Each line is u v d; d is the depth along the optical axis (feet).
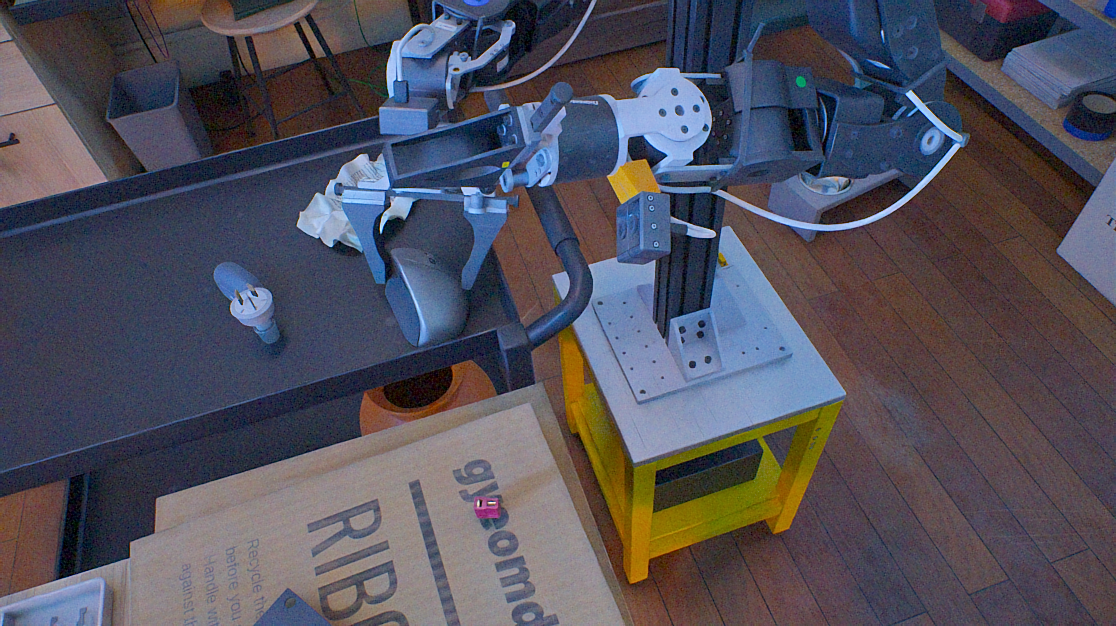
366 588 1.521
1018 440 4.807
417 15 8.113
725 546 4.501
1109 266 5.393
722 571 4.405
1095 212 5.383
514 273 6.099
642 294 3.701
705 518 4.112
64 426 2.255
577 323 3.711
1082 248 5.577
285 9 6.239
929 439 4.860
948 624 4.118
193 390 2.309
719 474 4.033
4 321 2.563
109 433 2.227
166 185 2.931
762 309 3.640
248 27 6.086
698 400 3.369
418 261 2.327
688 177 1.769
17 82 5.677
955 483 4.650
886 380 5.177
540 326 2.199
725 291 3.329
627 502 3.621
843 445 4.879
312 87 8.135
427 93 2.172
